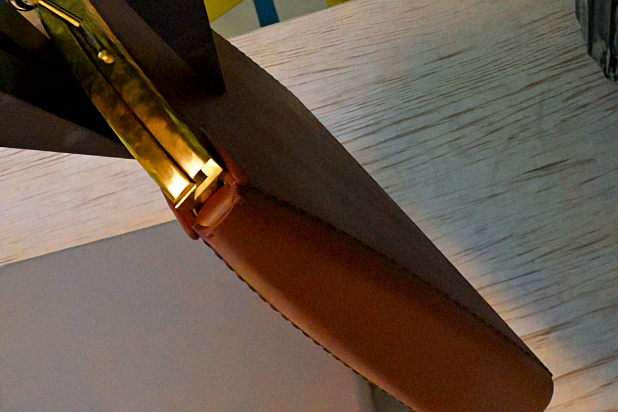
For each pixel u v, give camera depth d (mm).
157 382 219
